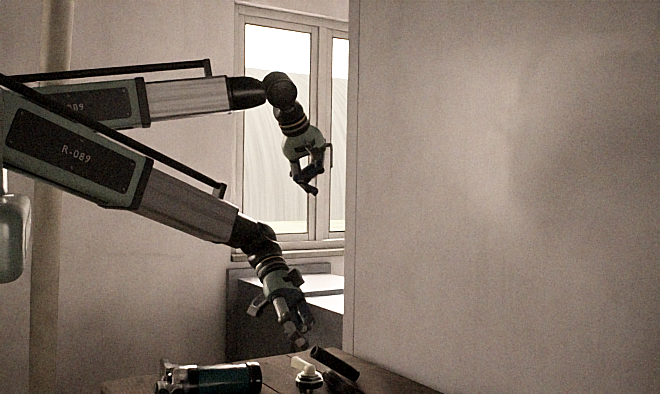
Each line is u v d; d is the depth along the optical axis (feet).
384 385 4.917
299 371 5.234
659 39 3.599
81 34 8.001
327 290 7.953
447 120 5.033
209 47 8.890
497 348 4.599
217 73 8.964
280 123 4.320
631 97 3.739
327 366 4.888
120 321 8.363
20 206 2.868
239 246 4.086
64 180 3.008
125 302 8.390
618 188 3.808
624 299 3.775
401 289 5.508
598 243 3.919
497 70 4.601
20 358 7.748
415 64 5.356
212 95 3.984
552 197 4.203
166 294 8.676
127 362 8.428
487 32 4.682
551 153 4.210
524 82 4.397
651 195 3.637
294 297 3.942
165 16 8.552
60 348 7.985
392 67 5.615
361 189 6.004
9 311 7.669
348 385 4.587
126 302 8.397
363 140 5.978
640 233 3.692
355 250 6.106
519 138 4.433
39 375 7.342
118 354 8.363
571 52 4.082
